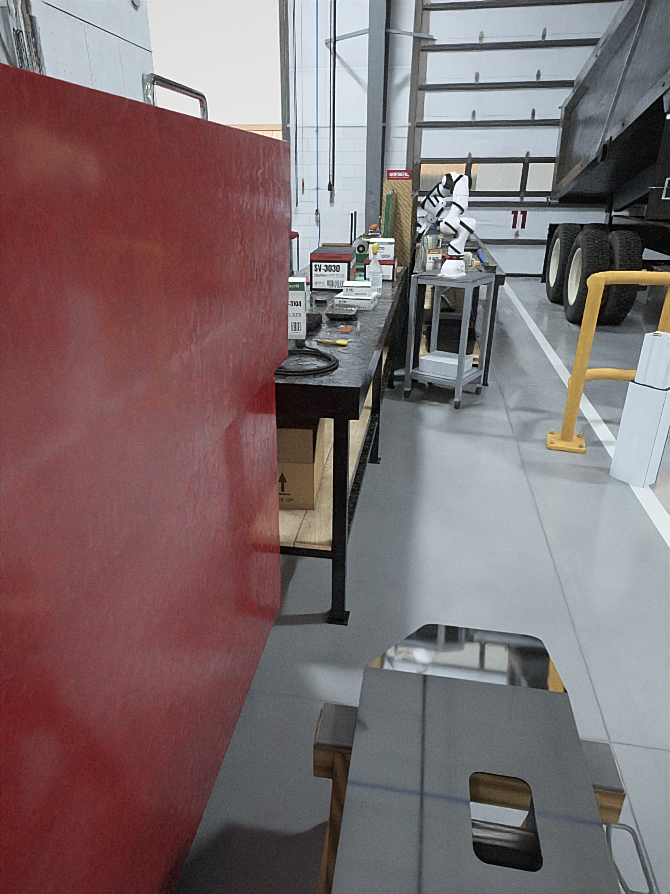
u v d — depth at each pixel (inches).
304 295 96.19
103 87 207.11
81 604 33.60
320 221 438.13
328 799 66.27
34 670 29.84
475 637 56.07
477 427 166.30
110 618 37.00
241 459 62.02
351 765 40.79
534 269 425.53
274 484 77.43
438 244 251.48
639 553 110.34
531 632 90.78
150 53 238.28
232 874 59.28
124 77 220.17
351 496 103.00
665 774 69.60
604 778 42.66
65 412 27.22
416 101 398.01
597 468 142.86
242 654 68.02
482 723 44.00
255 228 53.49
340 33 390.98
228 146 44.62
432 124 398.86
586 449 152.97
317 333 102.80
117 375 31.56
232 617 62.99
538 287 386.89
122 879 41.70
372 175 398.51
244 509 64.47
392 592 99.26
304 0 387.33
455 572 104.46
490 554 109.59
